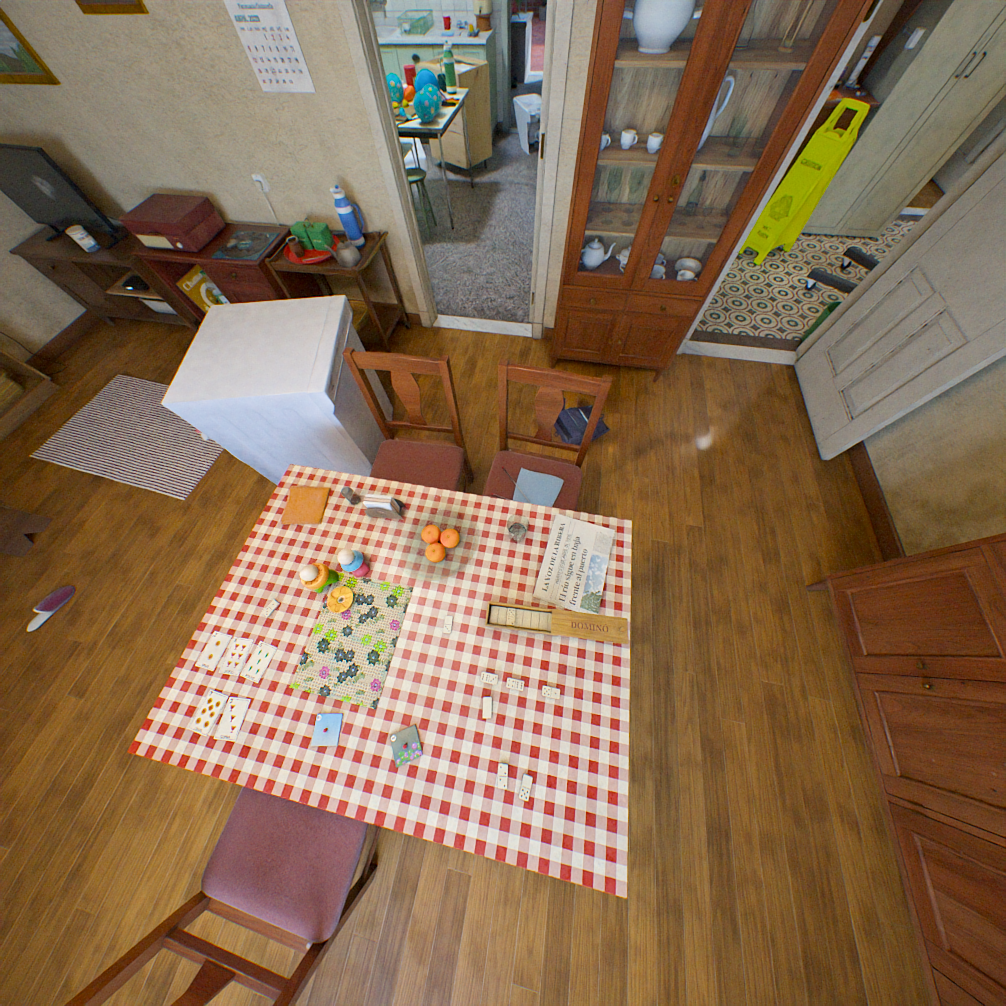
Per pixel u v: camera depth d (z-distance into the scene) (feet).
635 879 4.107
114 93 5.905
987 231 4.609
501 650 3.100
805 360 7.601
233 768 2.752
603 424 7.312
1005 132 4.711
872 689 4.316
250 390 4.224
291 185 6.660
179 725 2.901
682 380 7.868
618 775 2.661
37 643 5.574
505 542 3.583
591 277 5.992
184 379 4.348
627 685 2.943
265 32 4.903
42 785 4.700
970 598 3.536
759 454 6.869
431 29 12.587
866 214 9.891
